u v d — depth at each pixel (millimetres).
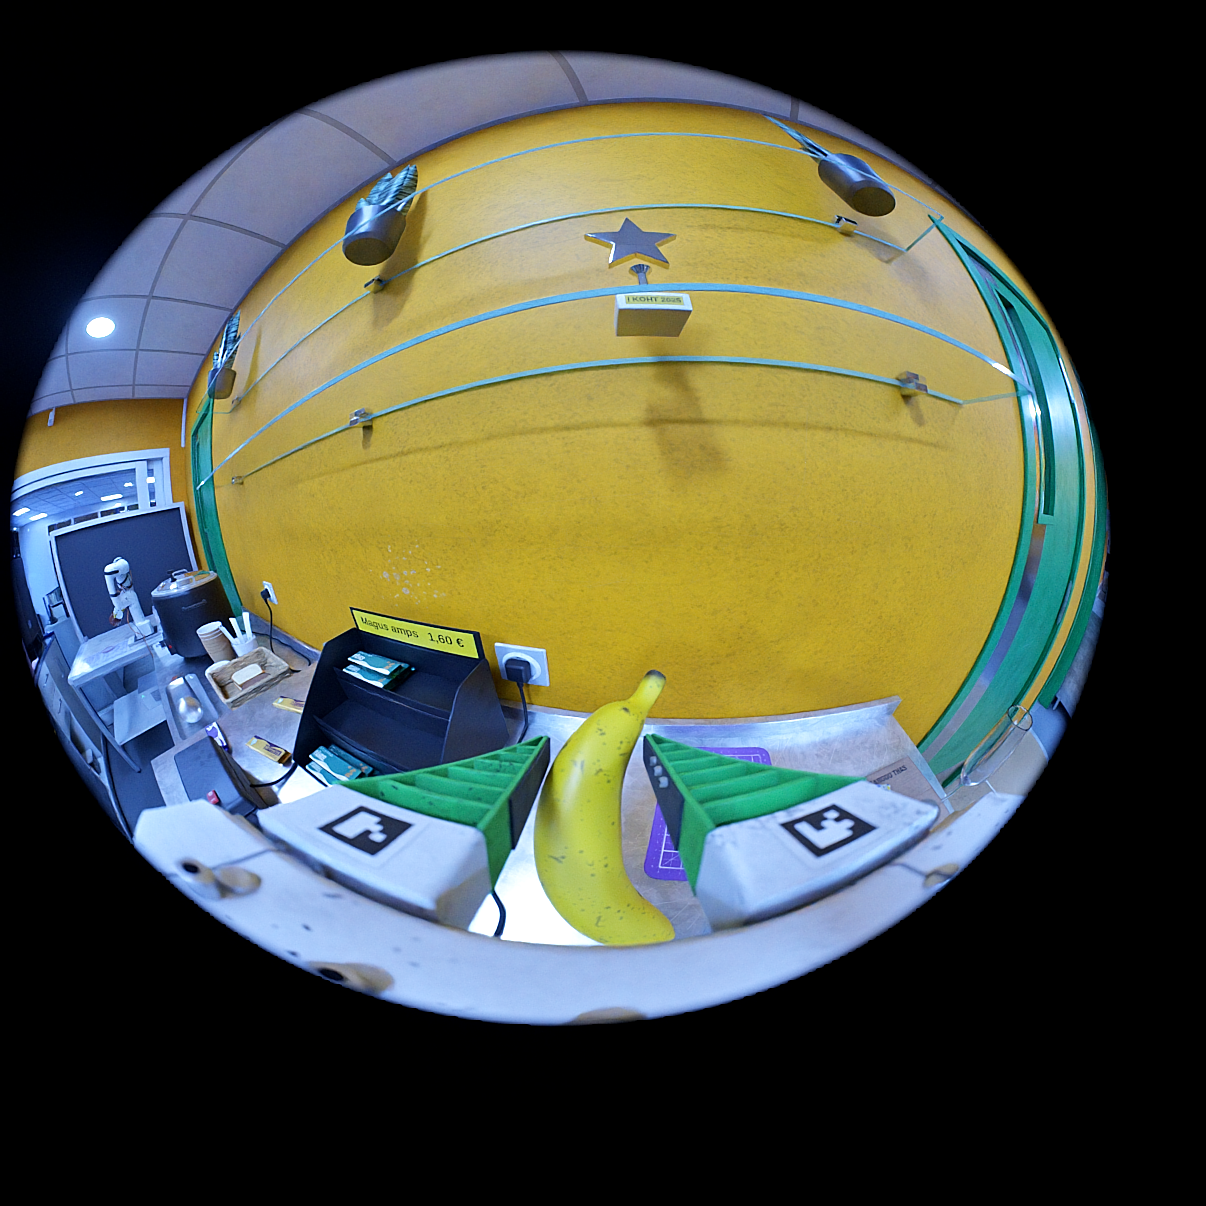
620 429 315
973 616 182
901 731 204
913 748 158
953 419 154
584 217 230
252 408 542
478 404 352
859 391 211
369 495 443
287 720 351
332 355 404
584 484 342
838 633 287
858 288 154
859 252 120
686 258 223
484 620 434
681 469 307
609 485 334
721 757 62
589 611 381
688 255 221
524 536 379
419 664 411
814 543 278
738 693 350
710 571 325
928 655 230
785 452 266
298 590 620
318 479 482
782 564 296
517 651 421
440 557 427
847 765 206
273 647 689
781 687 328
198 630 468
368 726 329
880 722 248
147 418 659
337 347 397
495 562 401
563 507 356
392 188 173
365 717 348
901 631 249
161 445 850
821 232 131
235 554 798
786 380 242
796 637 308
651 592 352
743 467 286
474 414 357
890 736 209
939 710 217
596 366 301
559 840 56
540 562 382
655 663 374
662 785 56
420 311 336
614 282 261
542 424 337
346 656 406
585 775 76
